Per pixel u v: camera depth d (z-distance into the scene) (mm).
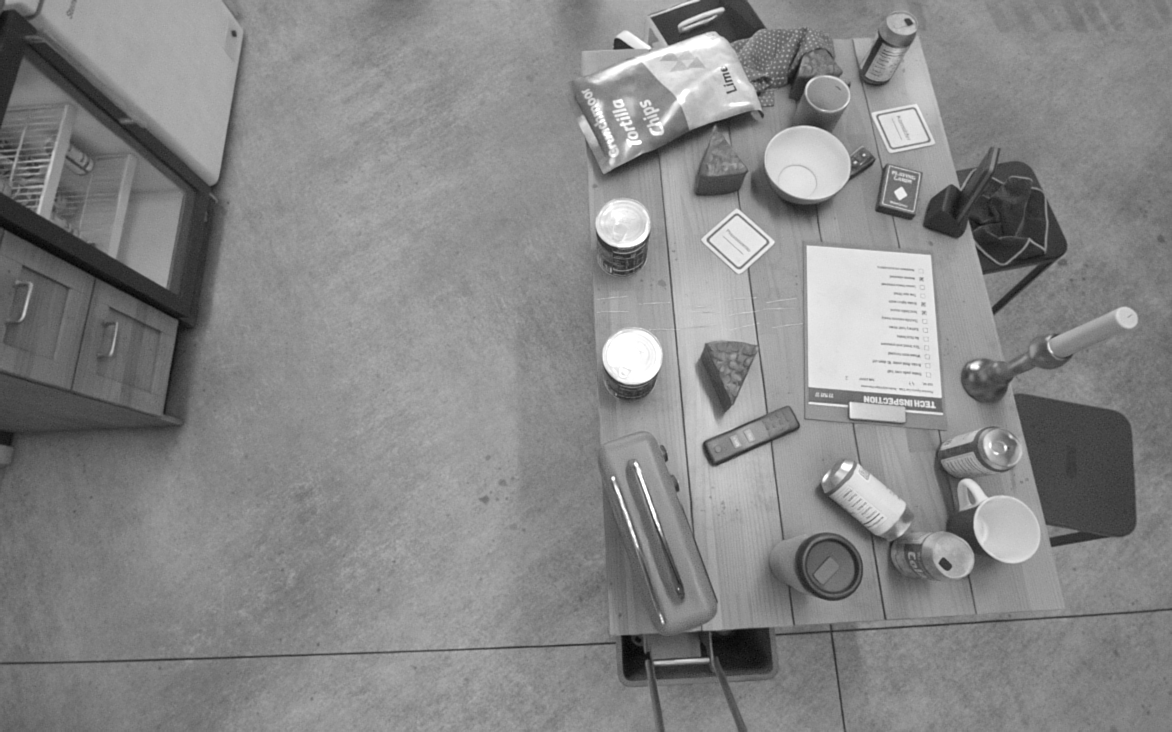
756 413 972
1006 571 892
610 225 956
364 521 1862
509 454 1913
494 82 2342
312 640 1763
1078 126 2224
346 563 1826
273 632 1772
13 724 1710
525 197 2186
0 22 1370
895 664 1707
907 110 1135
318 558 1832
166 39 1944
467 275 2100
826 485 895
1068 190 2145
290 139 2288
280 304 2085
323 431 1949
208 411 1978
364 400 1976
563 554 1820
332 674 1735
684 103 1064
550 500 1868
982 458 830
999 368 919
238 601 1800
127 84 1768
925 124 1125
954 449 888
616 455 804
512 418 1947
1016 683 1683
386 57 2393
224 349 2041
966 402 969
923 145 1111
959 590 886
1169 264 2051
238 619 1785
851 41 1189
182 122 2007
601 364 1003
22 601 1812
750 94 1087
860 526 916
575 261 2106
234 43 2325
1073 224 2105
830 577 737
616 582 902
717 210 1083
